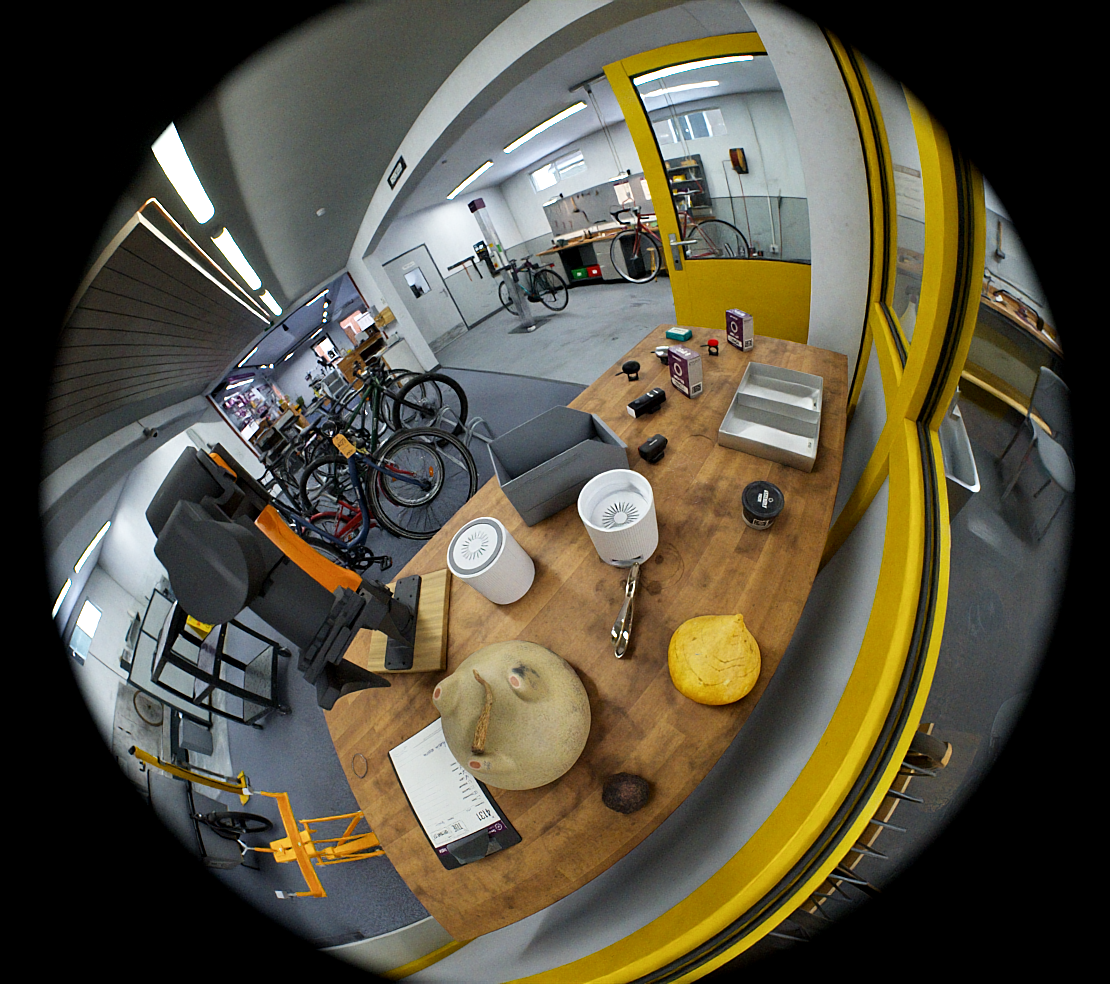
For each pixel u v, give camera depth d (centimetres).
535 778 23.2
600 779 26.2
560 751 24.8
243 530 12.0
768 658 29.1
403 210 347.1
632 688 33.6
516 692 26.6
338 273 355.2
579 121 223.1
